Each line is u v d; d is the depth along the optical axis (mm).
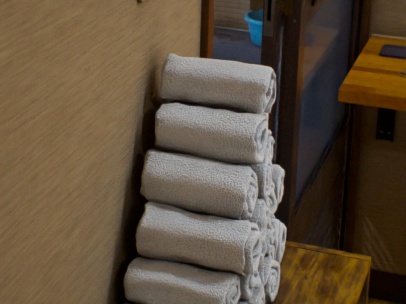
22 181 1030
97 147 1207
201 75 1316
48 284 1120
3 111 974
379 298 3409
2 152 982
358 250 3394
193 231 1270
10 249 1022
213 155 1301
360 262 1553
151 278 1280
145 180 1304
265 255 1432
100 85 1193
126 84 1273
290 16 2340
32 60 1019
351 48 3134
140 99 1327
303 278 1502
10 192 1008
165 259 1300
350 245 3363
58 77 1081
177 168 1296
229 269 1269
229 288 1261
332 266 1538
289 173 2446
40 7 1022
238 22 4207
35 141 1047
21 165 1023
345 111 3189
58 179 1112
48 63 1054
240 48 4016
